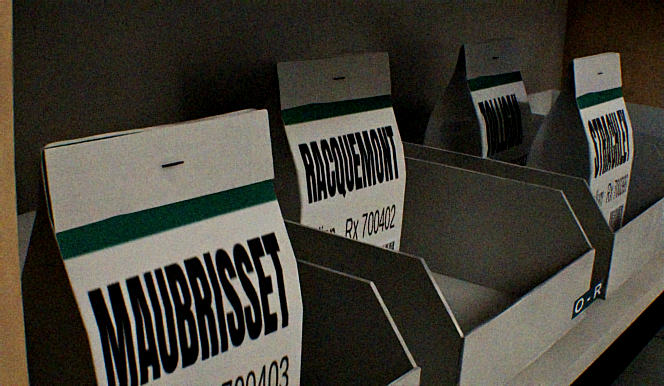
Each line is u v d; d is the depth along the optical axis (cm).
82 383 35.8
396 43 92.8
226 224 41.0
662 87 123.3
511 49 90.4
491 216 73.1
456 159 80.1
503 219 72.4
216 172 40.7
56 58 58.4
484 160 78.4
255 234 42.2
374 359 48.6
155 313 36.9
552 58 128.3
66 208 34.2
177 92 68.6
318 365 51.1
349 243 54.8
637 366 88.5
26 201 58.8
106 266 35.4
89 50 60.6
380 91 70.3
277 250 43.0
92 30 60.4
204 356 39.2
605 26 126.7
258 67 75.8
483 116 82.8
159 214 38.1
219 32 71.0
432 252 77.2
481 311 69.5
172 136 38.6
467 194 74.0
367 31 88.0
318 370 51.2
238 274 40.8
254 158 42.7
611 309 71.9
